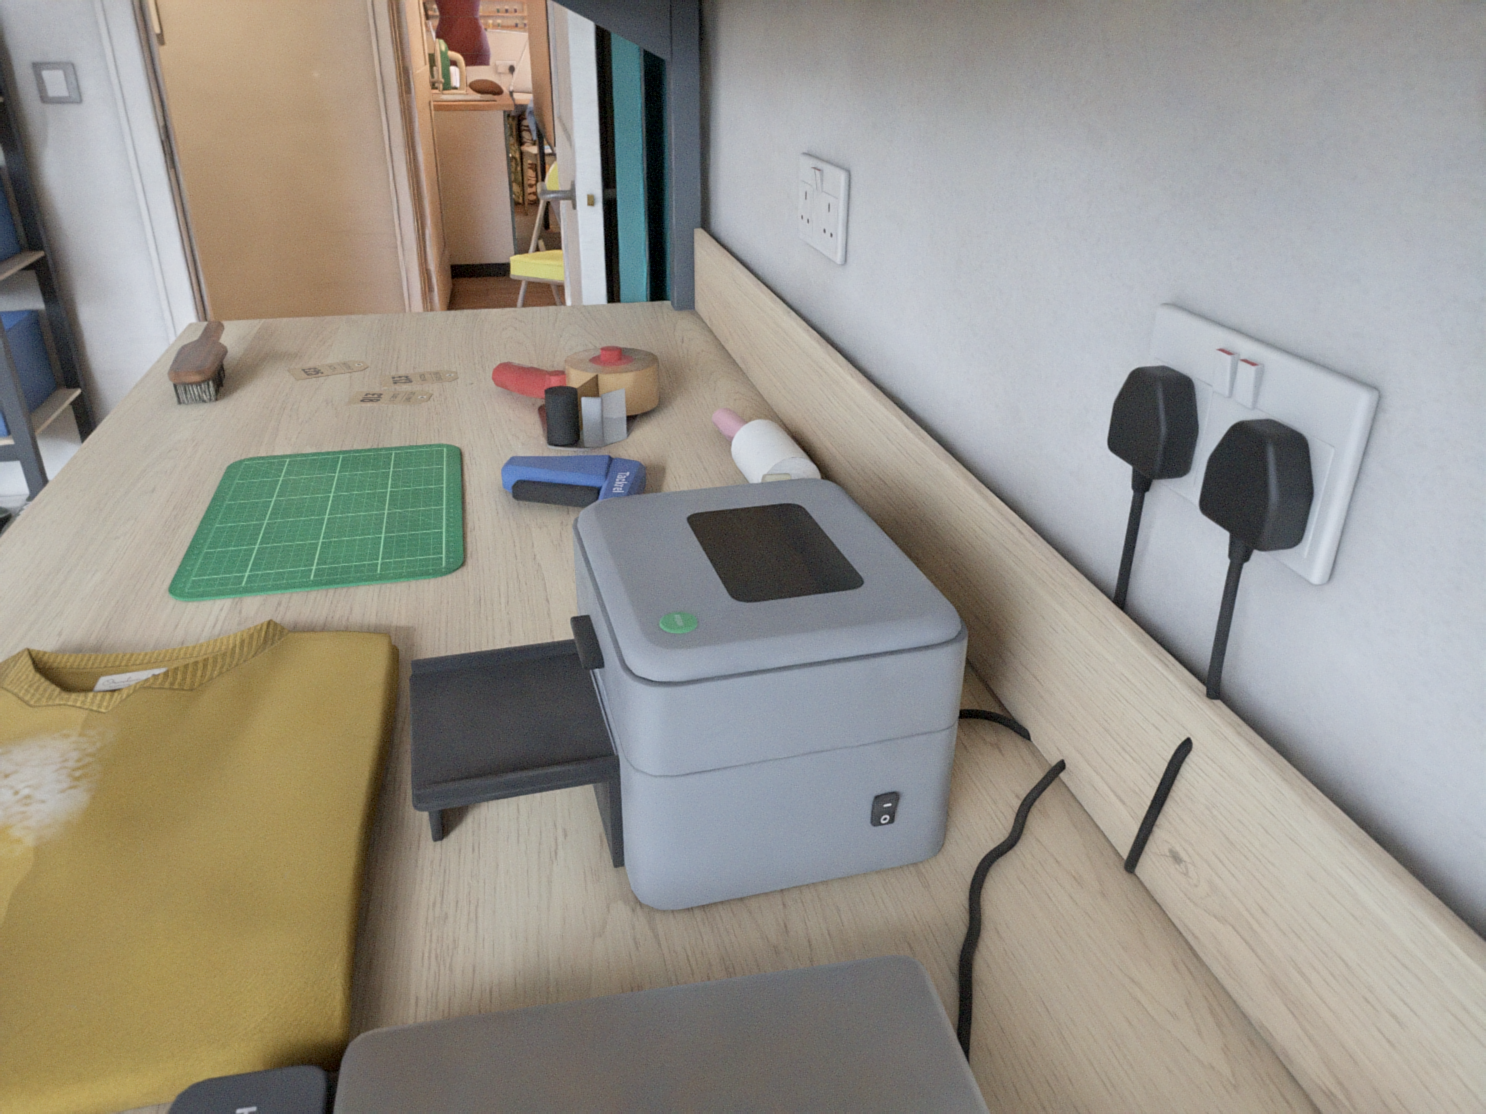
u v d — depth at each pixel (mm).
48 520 951
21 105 2525
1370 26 412
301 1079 415
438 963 512
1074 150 623
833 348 1098
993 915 542
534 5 5767
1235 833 481
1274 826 455
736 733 502
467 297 5527
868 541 591
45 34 2477
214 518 950
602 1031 425
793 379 1129
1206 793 499
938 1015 433
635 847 532
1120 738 567
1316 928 435
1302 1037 450
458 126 5589
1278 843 453
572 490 964
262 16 4062
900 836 559
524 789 530
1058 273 653
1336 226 437
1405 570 419
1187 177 526
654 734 493
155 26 3986
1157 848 542
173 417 1193
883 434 878
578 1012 433
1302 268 457
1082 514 651
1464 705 398
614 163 2709
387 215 4452
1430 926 379
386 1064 411
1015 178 695
